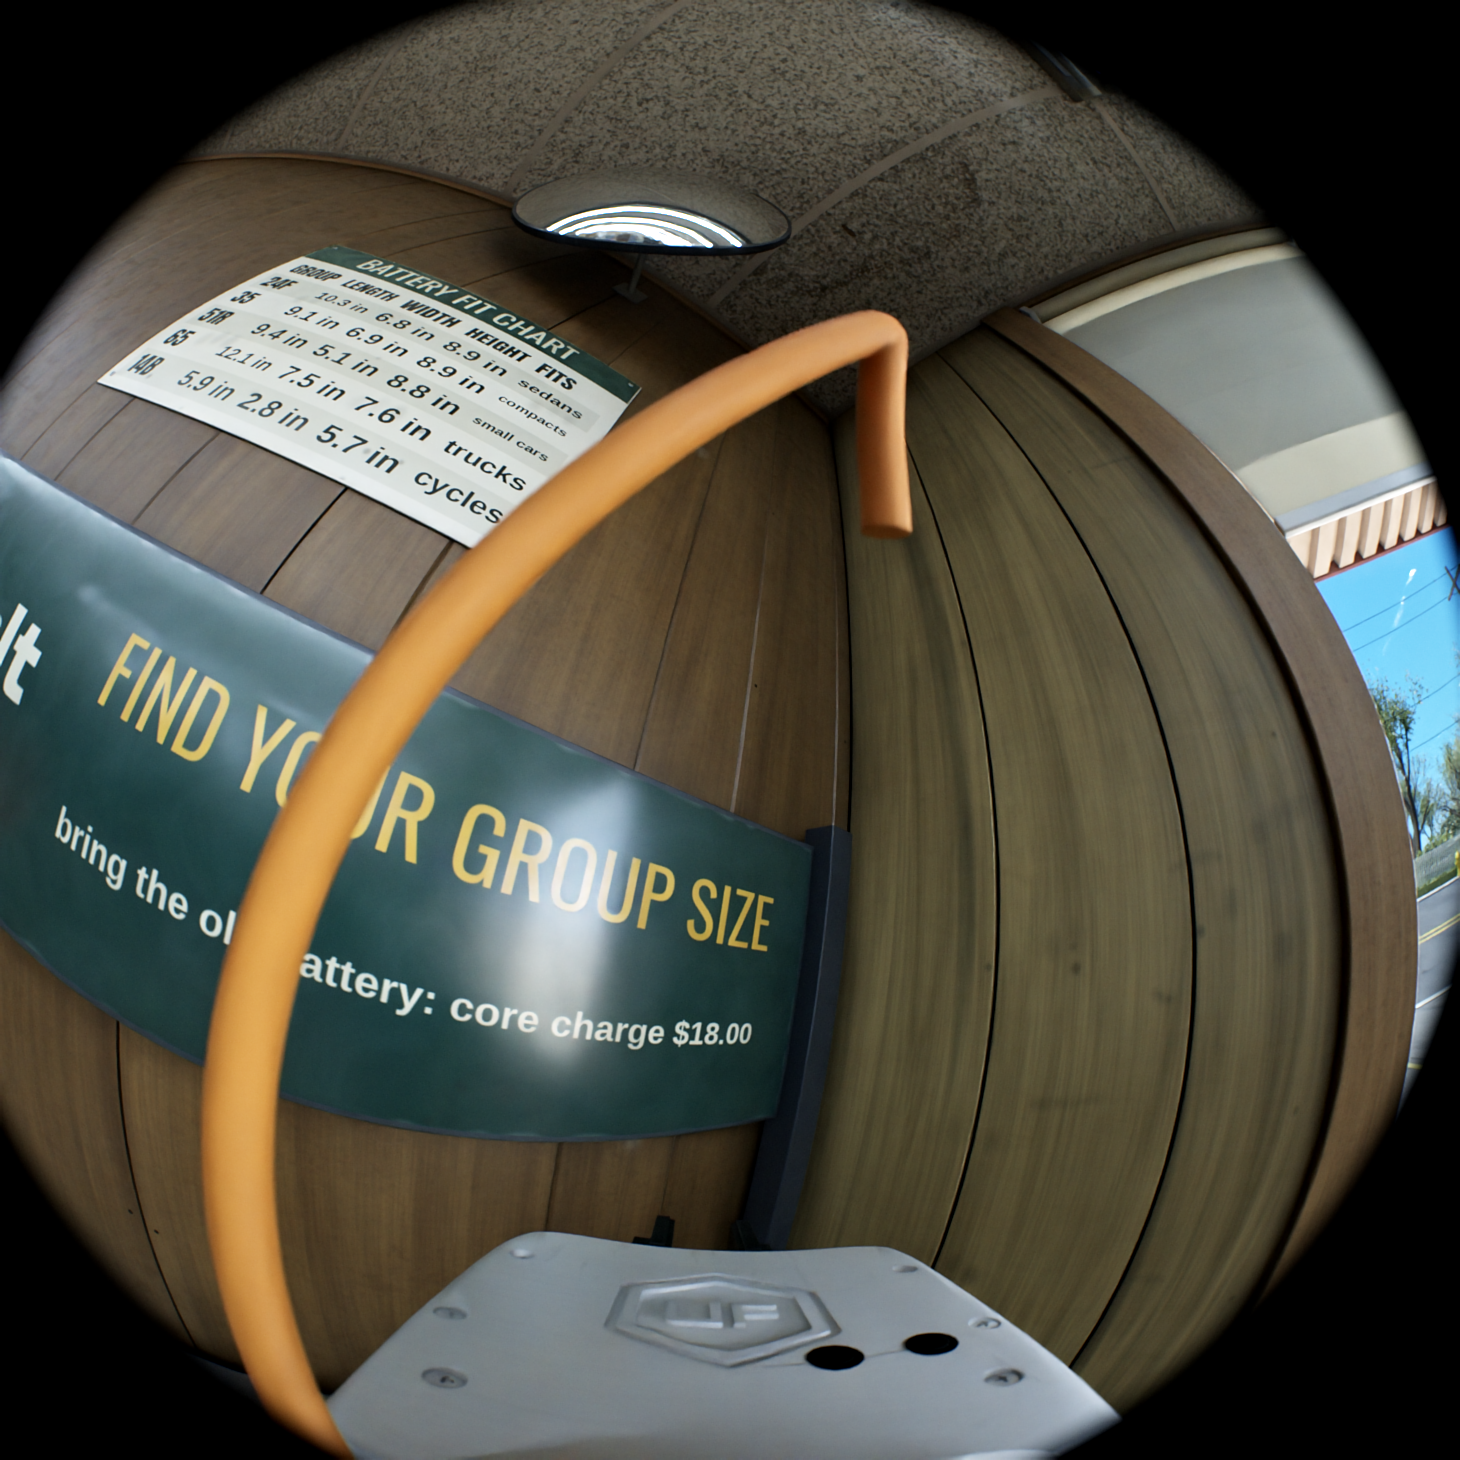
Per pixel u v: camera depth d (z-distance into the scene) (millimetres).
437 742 233
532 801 262
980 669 435
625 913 282
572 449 378
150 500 120
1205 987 153
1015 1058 256
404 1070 170
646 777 319
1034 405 441
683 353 595
